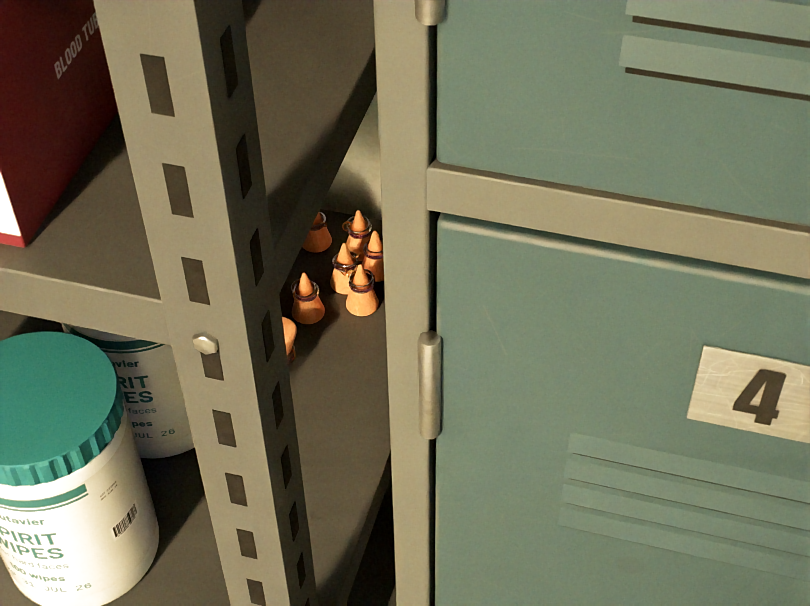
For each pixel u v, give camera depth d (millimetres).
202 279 521
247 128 492
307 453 936
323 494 911
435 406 516
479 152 419
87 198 593
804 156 385
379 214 1130
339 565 871
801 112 374
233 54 461
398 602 651
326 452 936
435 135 431
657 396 482
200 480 920
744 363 455
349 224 1062
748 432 483
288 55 668
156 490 915
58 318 577
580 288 452
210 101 450
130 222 582
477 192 433
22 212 562
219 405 584
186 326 548
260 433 592
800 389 456
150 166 482
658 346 462
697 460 503
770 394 462
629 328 459
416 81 405
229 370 562
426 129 419
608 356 473
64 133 586
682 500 520
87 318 571
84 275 559
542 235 442
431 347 488
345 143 652
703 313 444
